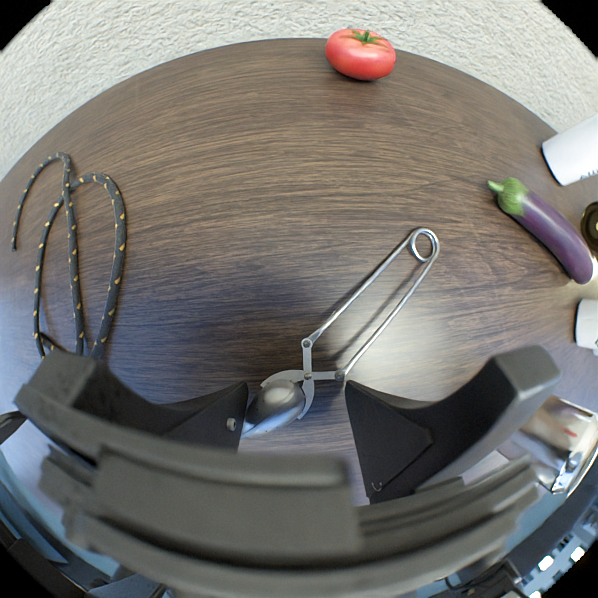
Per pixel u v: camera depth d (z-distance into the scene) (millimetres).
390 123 141
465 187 143
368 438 91
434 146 142
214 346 144
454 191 143
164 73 135
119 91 135
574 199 146
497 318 147
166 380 144
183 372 144
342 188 142
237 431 110
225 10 106
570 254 110
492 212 144
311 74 139
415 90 140
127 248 141
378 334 133
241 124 140
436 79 140
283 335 144
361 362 145
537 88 108
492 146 143
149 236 141
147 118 137
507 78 133
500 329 147
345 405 146
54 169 136
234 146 140
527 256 146
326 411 146
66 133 134
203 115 139
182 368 144
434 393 147
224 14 112
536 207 111
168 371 144
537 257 146
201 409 73
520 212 122
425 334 146
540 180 144
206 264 142
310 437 146
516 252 146
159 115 138
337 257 143
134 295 142
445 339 146
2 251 135
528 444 85
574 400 155
